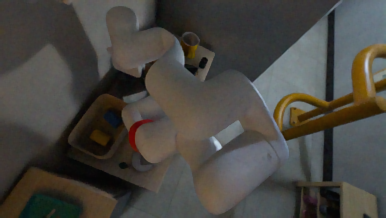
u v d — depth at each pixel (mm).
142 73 639
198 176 294
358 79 908
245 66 1111
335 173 1718
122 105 731
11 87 366
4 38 314
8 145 422
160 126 414
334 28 2679
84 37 512
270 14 798
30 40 361
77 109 642
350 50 2200
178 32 1069
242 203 1548
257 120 300
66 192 507
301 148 1889
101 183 933
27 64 378
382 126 1509
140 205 1373
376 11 2081
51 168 647
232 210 1509
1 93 352
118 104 739
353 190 1309
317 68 2413
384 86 1278
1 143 401
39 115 476
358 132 1678
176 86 286
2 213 461
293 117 1975
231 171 270
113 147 629
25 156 492
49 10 373
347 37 2343
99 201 517
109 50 510
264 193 1623
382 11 2003
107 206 517
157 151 396
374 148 1495
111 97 704
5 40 317
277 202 1620
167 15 994
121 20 422
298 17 769
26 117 437
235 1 804
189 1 880
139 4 748
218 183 265
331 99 2139
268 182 1670
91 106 663
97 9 513
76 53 509
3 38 313
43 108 479
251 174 273
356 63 959
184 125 264
